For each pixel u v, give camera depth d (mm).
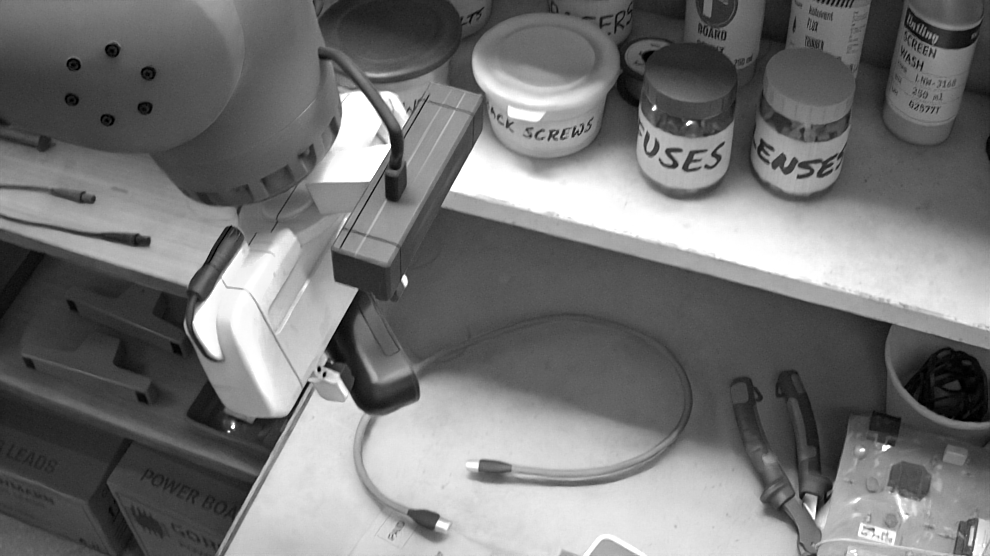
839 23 906
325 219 657
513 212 911
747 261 864
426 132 636
